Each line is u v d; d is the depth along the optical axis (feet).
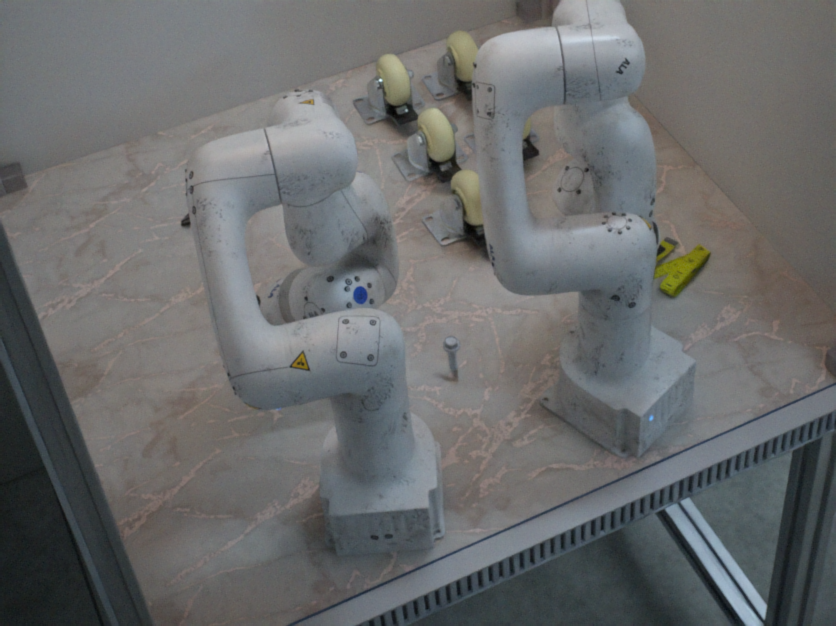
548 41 4.629
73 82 6.378
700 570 7.558
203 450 5.352
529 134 6.443
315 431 5.394
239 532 5.077
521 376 5.546
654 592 8.188
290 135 4.652
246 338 4.467
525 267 4.768
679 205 6.214
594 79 4.630
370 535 4.910
